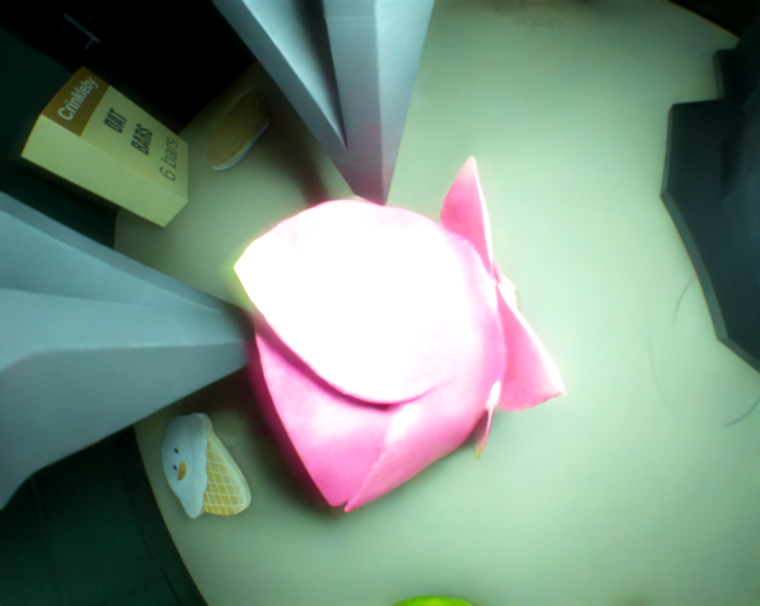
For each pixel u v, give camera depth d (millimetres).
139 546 337
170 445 179
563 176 132
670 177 98
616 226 116
